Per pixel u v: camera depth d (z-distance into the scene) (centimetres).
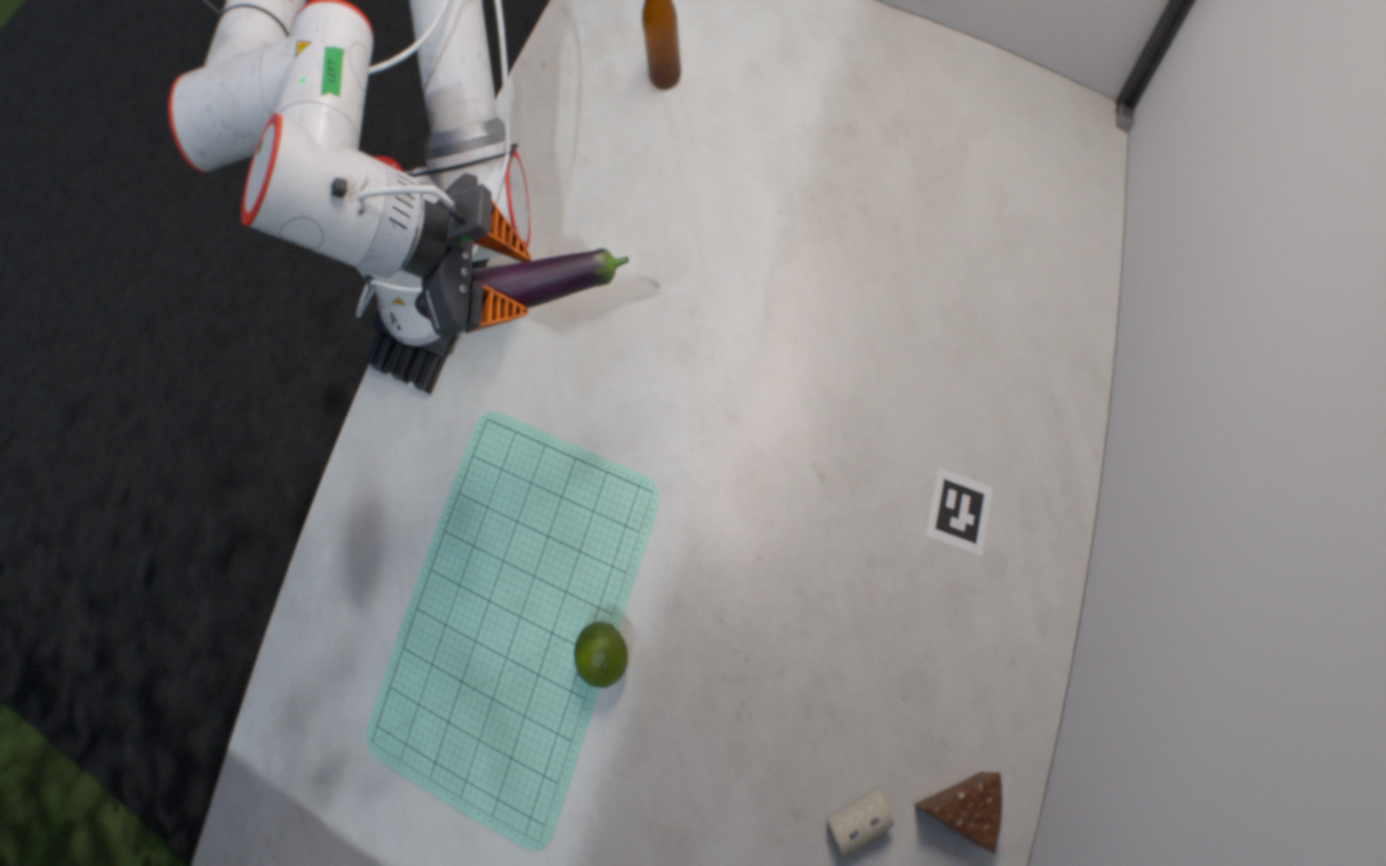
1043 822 81.3
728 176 110.6
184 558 184.3
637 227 108.6
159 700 172.6
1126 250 103.4
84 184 229.5
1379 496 39.9
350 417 102.0
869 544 93.9
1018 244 105.7
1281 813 41.3
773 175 110.4
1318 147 54.2
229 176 223.6
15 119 243.1
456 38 76.5
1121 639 75.8
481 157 81.7
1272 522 51.6
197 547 185.1
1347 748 37.4
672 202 109.6
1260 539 52.9
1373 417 41.9
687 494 96.7
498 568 94.7
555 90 117.3
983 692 87.8
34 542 187.7
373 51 235.1
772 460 97.6
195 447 194.2
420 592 94.1
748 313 103.8
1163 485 74.9
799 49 117.8
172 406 198.7
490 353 103.8
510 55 229.3
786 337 102.5
